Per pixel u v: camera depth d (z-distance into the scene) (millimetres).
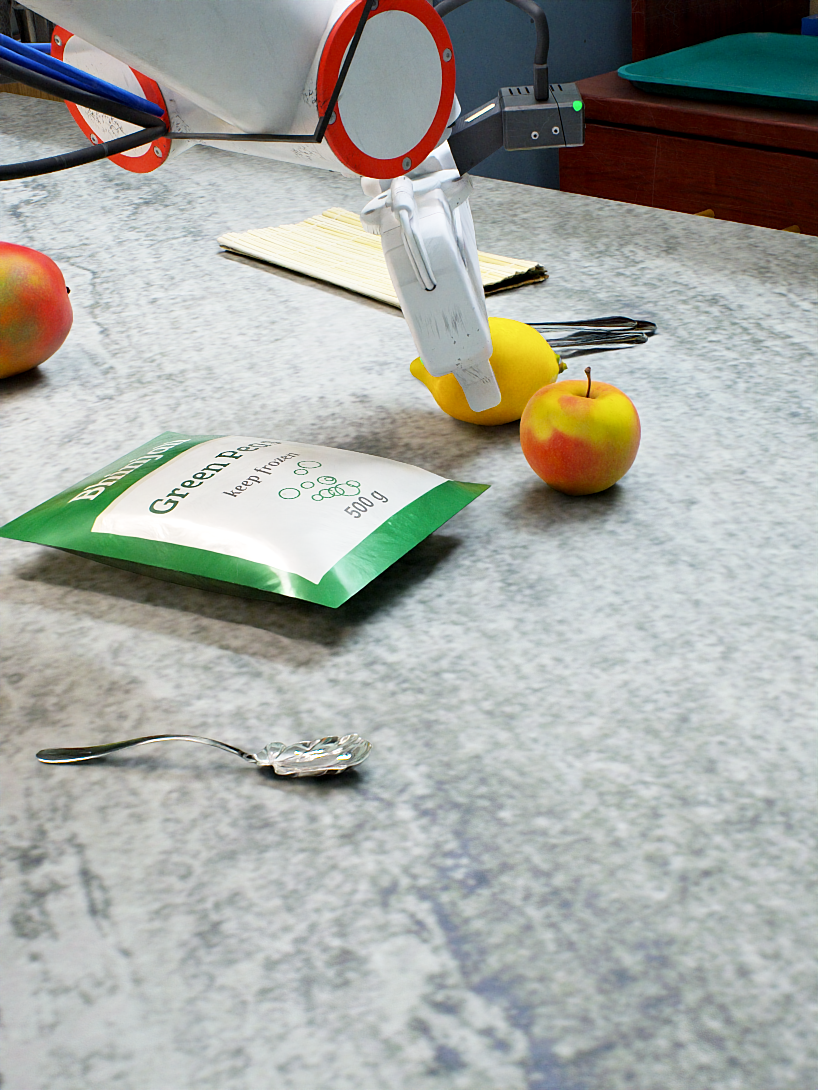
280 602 849
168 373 1171
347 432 1060
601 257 1339
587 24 1960
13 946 643
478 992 605
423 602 861
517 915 641
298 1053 584
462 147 975
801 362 1117
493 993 604
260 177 1620
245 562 841
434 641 825
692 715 754
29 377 1181
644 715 756
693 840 675
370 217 994
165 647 836
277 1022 598
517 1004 598
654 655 801
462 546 913
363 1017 597
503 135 967
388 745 748
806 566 869
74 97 815
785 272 1280
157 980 621
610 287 1274
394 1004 602
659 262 1319
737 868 657
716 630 818
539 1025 588
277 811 709
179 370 1175
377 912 647
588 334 1188
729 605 839
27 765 751
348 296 1293
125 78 851
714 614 832
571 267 1322
